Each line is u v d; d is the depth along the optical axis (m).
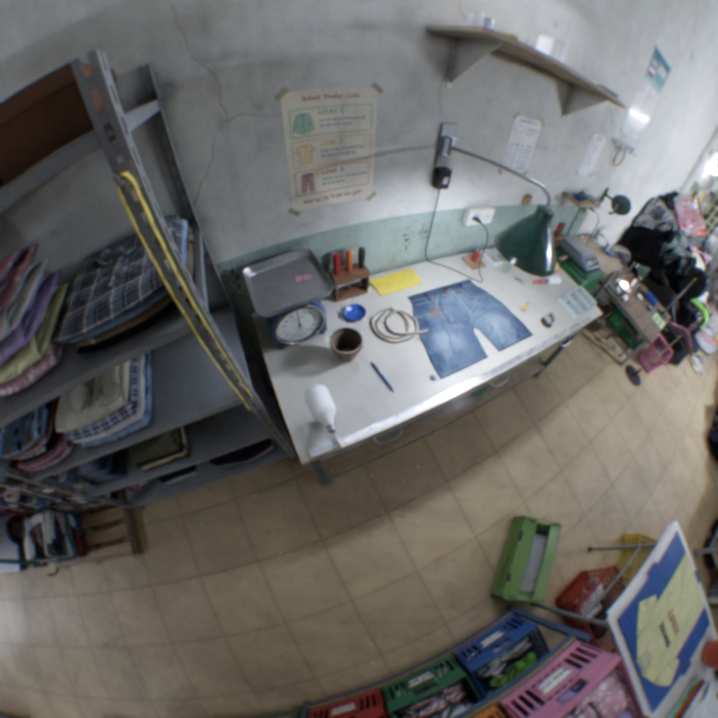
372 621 1.150
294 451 1.545
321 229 0.995
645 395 1.871
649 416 1.755
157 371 0.911
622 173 1.267
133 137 0.440
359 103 0.629
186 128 0.500
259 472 1.592
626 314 1.838
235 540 1.365
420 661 1.000
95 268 0.531
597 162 1.117
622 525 1.306
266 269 0.976
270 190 0.781
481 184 1.068
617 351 2.133
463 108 0.720
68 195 0.439
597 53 0.490
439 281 1.305
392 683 0.871
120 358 0.507
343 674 0.960
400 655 1.028
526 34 0.457
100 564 1.124
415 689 0.762
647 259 1.978
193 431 1.182
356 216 1.007
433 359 1.074
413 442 1.714
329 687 0.908
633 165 1.215
